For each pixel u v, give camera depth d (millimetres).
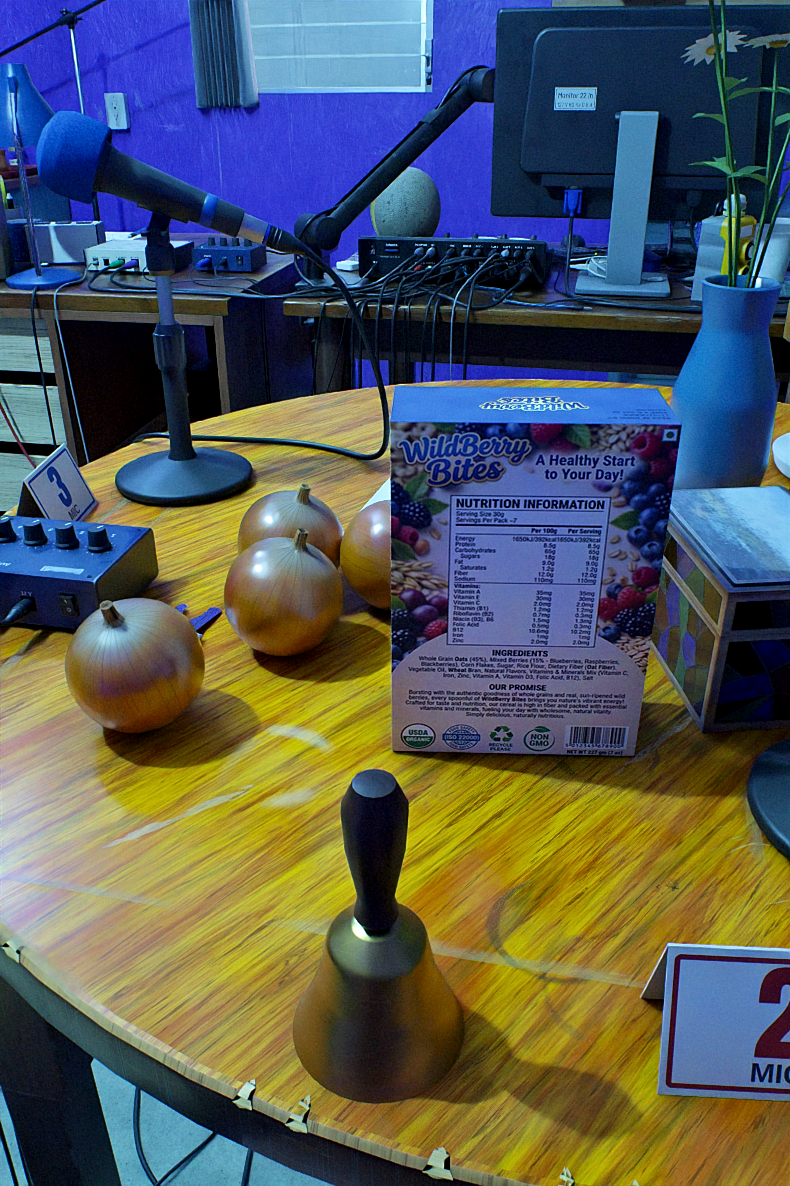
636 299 1665
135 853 490
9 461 1997
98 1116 733
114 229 3678
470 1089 374
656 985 397
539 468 473
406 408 481
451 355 1650
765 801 501
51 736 577
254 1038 394
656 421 462
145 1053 392
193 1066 384
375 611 708
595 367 1666
